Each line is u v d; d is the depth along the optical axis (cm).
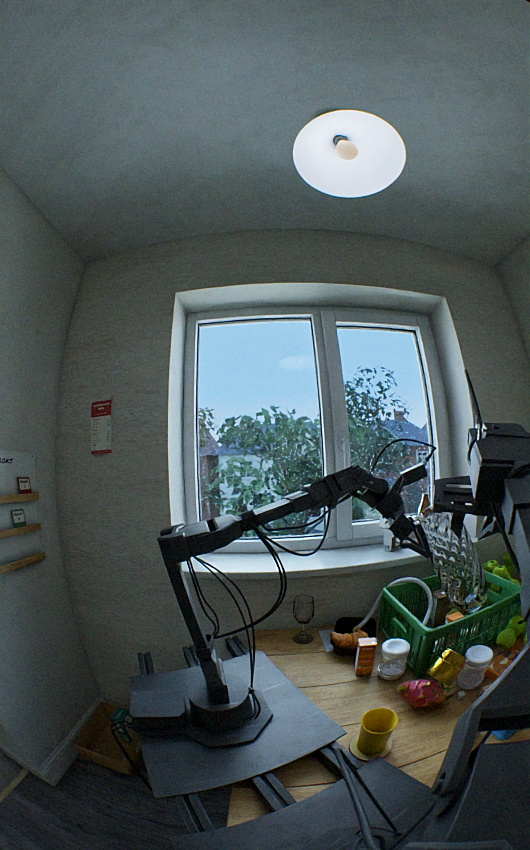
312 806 13.1
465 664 35.0
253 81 26.5
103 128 33.9
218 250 98.8
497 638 41.3
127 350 96.2
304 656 64.5
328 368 107.4
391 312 110.6
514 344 89.7
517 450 15.6
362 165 45.4
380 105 29.7
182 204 79.9
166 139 46.6
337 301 108.1
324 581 85.8
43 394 86.8
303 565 87.0
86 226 78.2
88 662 84.7
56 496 92.5
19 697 38.3
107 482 92.0
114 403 94.5
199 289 97.2
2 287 55.1
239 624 85.5
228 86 28.0
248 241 98.7
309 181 49.8
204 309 112.8
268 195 78.8
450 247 92.5
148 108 31.6
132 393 94.4
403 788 12.2
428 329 106.6
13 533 62.8
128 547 89.5
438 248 95.6
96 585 88.6
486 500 16.5
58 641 71.9
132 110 30.5
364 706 39.7
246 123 44.0
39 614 67.5
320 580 85.9
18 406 73.0
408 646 49.0
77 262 95.0
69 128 27.7
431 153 43.4
